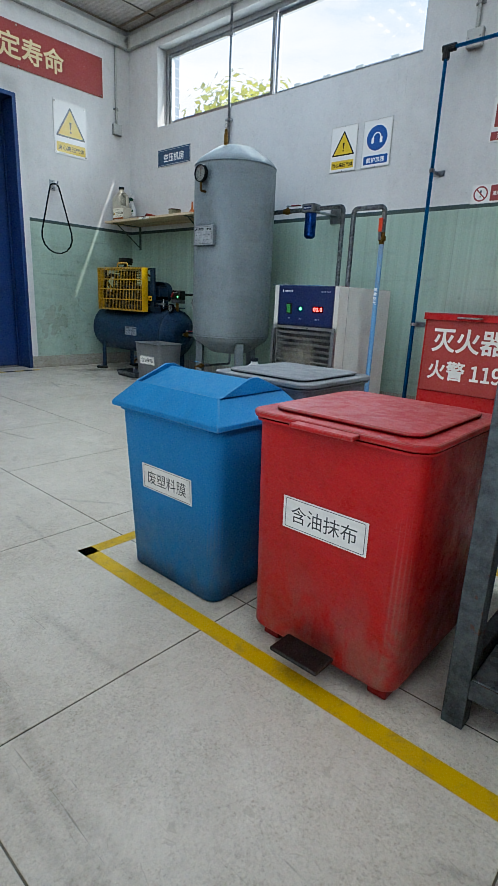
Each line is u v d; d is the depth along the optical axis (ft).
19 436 7.861
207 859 2.052
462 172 9.587
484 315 8.802
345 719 2.771
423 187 10.101
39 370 14.455
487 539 2.471
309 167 11.699
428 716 2.821
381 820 2.239
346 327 9.362
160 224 15.131
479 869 2.060
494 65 8.960
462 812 2.291
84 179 14.819
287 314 9.799
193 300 11.783
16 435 7.908
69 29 13.680
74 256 15.076
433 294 10.319
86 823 2.170
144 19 14.120
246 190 10.622
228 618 3.607
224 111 13.043
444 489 2.692
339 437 2.573
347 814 2.258
